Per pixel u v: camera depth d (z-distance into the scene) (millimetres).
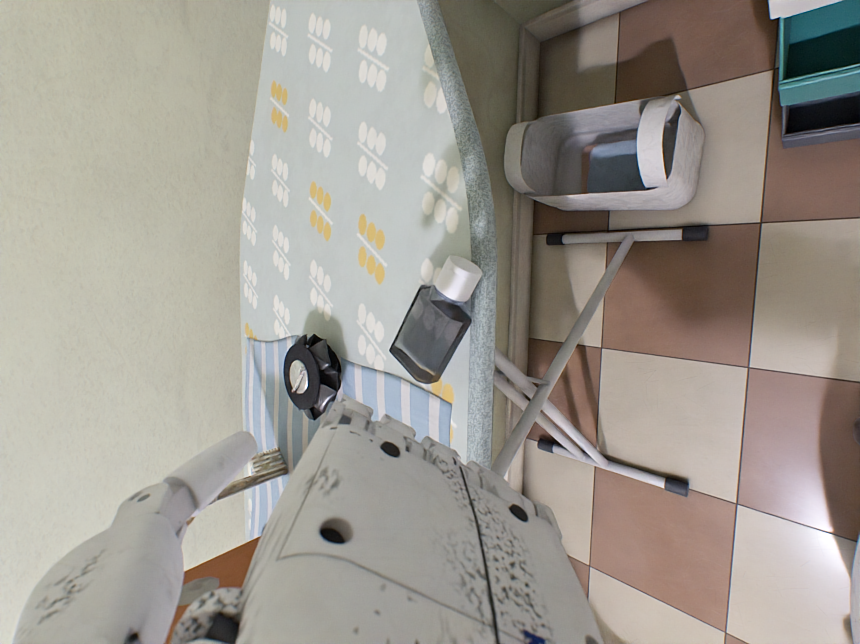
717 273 901
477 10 949
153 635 77
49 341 441
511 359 1153
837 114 757
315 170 387
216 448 129
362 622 60
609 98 1032
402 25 302
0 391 416
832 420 791
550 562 97
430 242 295
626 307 1030
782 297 831
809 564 824
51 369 444
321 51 371
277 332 452
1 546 424
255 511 510
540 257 1179
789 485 838
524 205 1143
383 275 331
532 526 110
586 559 1133
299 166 405
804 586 831
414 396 312
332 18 358
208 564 368
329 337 386
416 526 85
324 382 359
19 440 429
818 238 791
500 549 92
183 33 514
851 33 556
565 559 103
